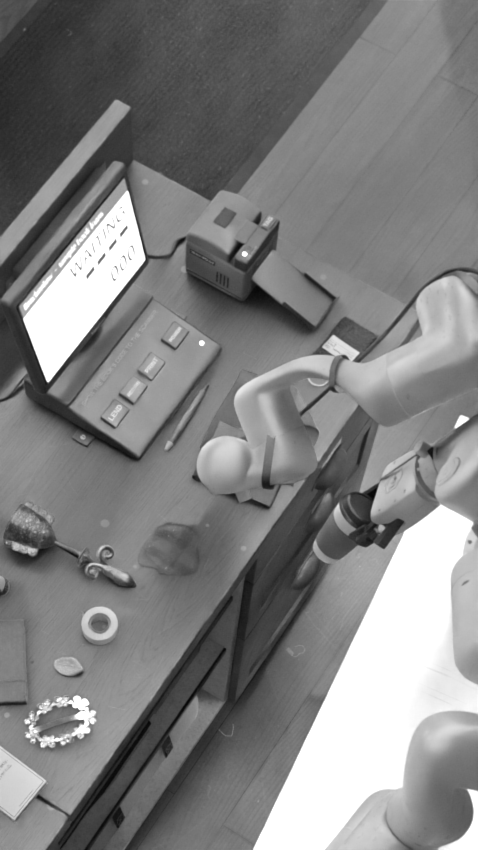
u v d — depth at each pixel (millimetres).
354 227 3392
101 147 2194
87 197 1962
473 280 1620
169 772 2818
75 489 2124
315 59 3562
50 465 2138
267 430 1719
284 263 2207
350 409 2165
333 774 2060
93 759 1978
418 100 3520
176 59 3567
